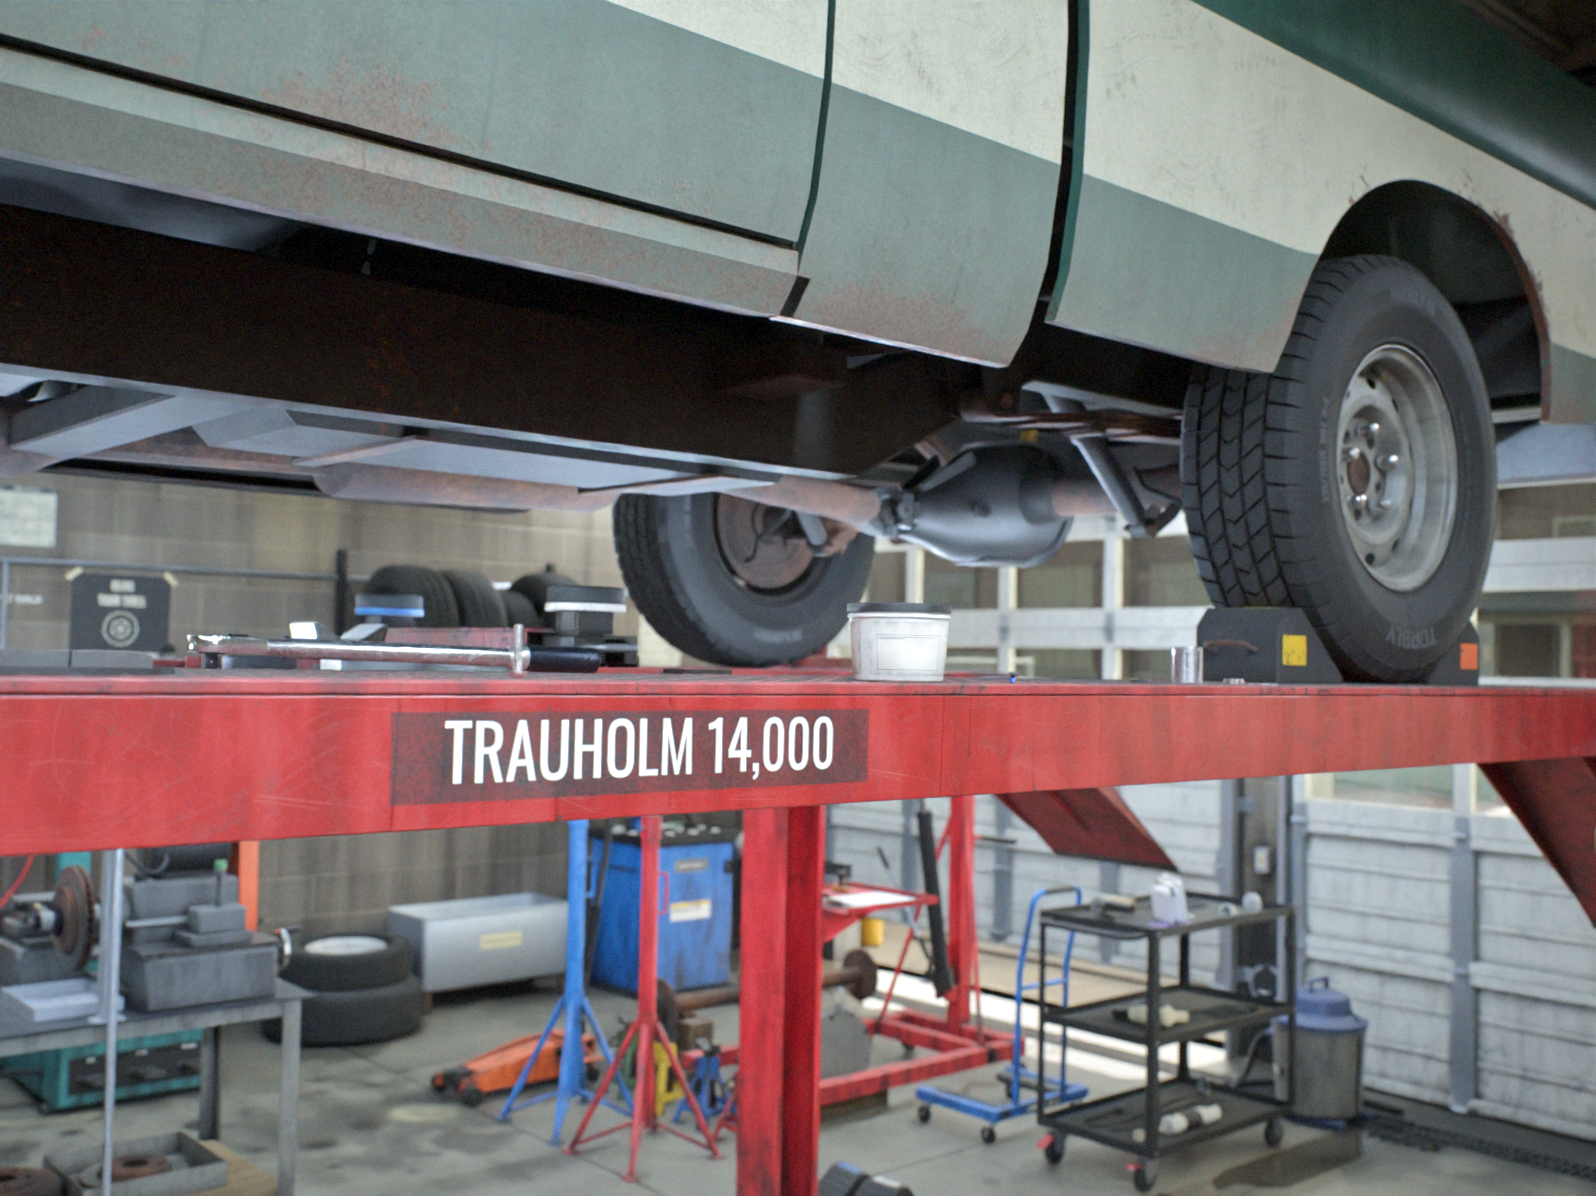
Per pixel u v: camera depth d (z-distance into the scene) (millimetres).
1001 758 1615
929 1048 6686
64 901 4282
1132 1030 5451
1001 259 1855
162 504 7217
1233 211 2149
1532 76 2864
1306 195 2273
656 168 1517
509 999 7979
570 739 1261
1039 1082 5557
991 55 1808
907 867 8674
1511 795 3510
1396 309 2557
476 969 7753
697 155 1543
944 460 3603
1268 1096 5863
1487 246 2884
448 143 1376
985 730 1599
